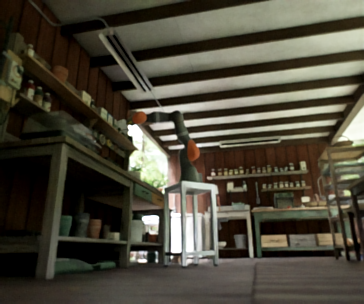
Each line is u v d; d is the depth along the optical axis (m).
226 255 6.163
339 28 3.168
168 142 6.520
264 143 6.198
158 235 3.947
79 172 2.709
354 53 3.694
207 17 3.144
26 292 1.137
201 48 3.449
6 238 1.846
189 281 1.438
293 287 1.068
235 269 2.329
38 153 2.009
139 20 2.973
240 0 2.795
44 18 2.903
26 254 2.415
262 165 6.599
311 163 6.397
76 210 3.053
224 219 5.905
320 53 3.755
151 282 1.441
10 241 1.844
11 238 1.834
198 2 2.891
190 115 5.253
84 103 3.047
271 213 5.668
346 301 0.760
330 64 3.740
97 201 3.382
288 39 3.284
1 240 1.846
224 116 5.120
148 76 4.172
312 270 1.916
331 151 4.110
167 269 2.516
